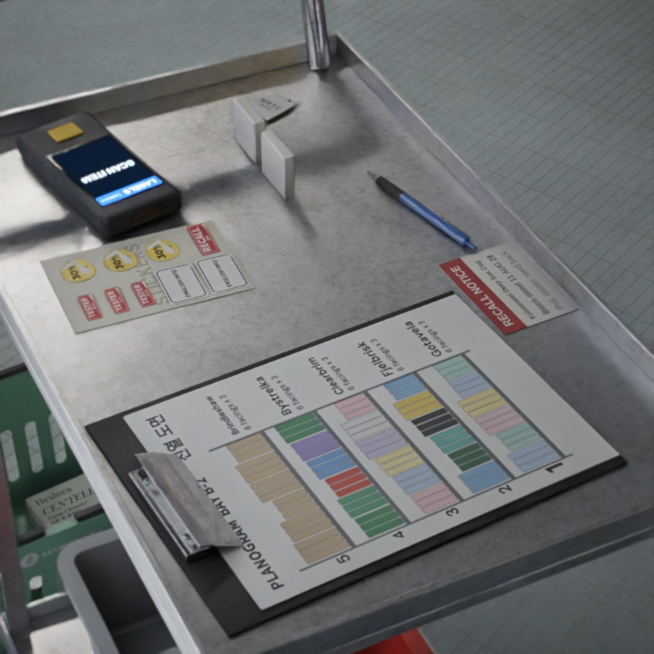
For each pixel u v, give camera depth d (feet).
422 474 3.857
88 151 4.756
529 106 10.247
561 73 10.549
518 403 4.048
